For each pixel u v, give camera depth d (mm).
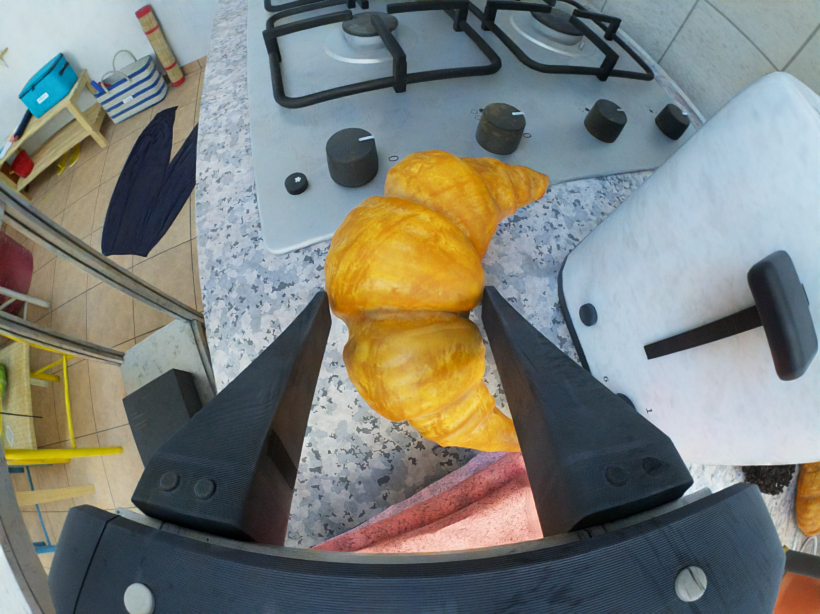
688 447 122
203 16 1203
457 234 115
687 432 120
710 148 82
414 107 256
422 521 151
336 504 180
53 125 1159
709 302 98
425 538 136
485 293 122
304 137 242
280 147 239
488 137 232
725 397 96
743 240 77
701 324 104
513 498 144
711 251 92
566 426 63
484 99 264
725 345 93
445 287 111
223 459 57
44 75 711
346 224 118
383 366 110
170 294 1132
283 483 68
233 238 222
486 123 223
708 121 87
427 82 267
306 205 225
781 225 60
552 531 57
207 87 271
